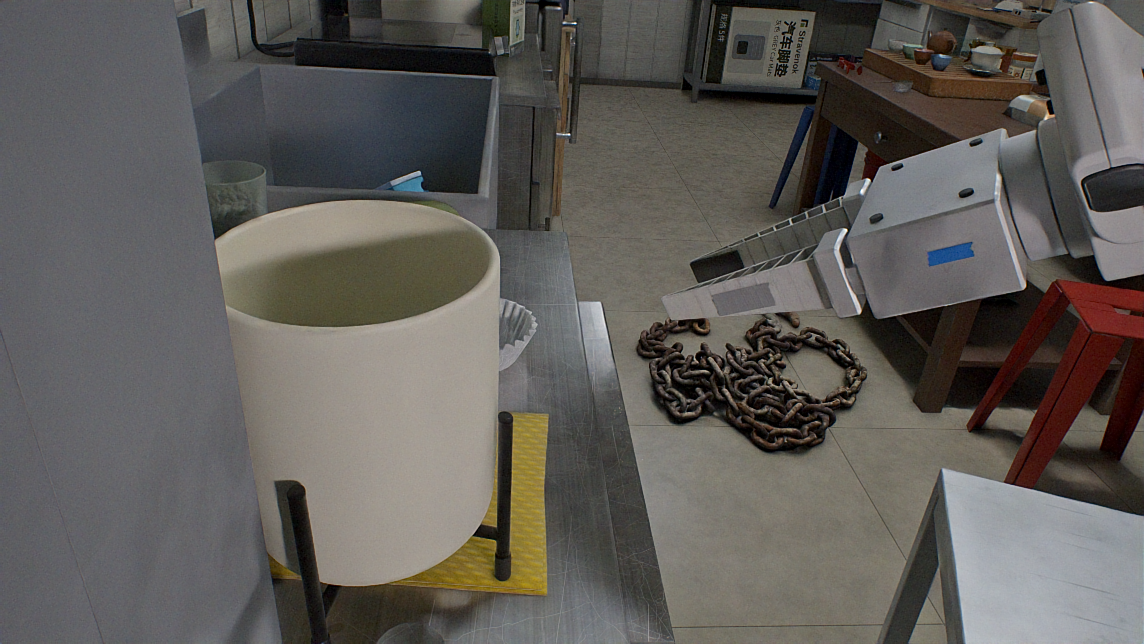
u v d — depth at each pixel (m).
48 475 0.090
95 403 0.100
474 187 1.380
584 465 0.464
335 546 0.305
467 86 1.295
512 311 0.586
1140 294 1.683
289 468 0.286
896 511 1.682
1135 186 0.277
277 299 0.346
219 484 0.145
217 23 1.328
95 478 0.101
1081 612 0.650
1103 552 0.716
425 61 1.321
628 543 0.454
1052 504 0.772
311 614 0.313
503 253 0.731
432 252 0.354
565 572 0.389
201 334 0.134
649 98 5.150
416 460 0.293
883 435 1.929
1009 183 0.331
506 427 0.328
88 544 0.099
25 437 0.086
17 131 0.083
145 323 0.113
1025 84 2.294
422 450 0.292
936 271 0.336
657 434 1.869
